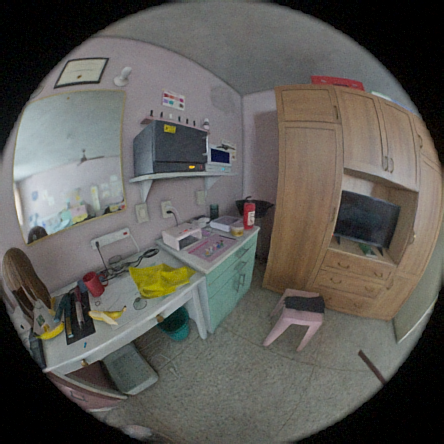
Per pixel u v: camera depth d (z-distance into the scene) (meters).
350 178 0.913
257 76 0.817
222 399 0.363
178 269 0.628
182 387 0.437
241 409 0.273
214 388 0.451
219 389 0.443
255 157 1.531
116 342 0.281
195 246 0.799
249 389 0.427
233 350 0.757
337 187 0.682
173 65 0.507
